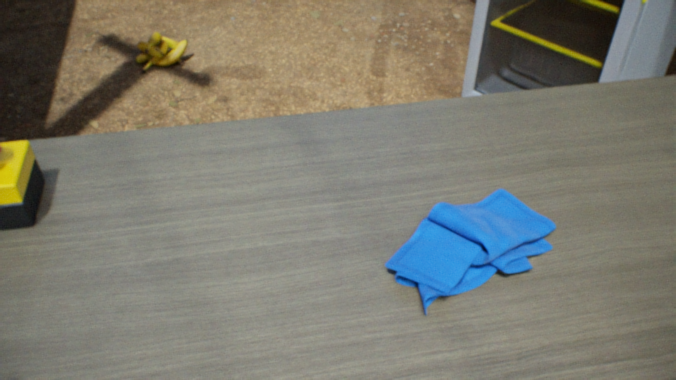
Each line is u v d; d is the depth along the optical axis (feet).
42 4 9.066
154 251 1.898
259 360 1.615
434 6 8.982
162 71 7.706
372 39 8.289
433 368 1.596
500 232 1.827
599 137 2.308
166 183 2.128
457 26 8.537
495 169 2.176
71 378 1.580
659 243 1.914
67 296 1.773
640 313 1.721
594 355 1.623
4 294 1.779
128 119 6.961
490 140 2.299
